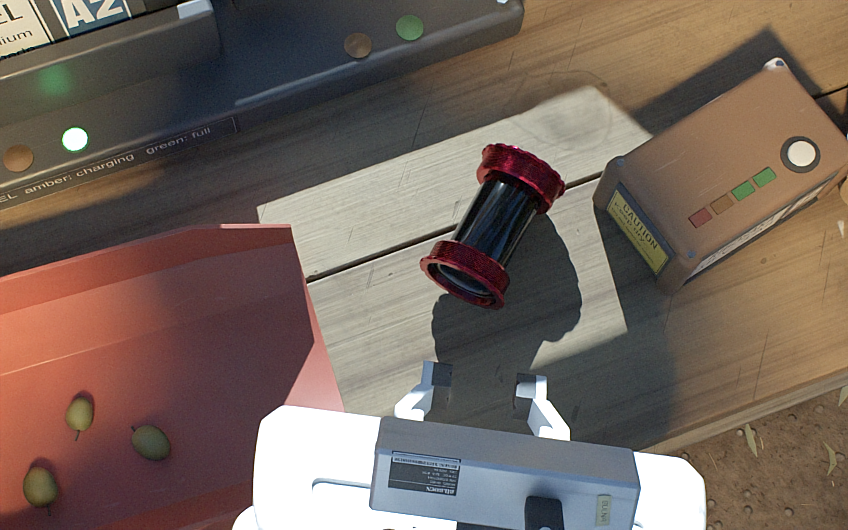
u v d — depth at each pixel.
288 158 0.724
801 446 1.552
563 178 0.723
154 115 0.697
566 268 0.706
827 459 1.548
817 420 1.562
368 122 0.732
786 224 0.717
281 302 0.694
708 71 0.745
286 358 0.684
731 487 1.535
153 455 0.654
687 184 0.660
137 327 0.684
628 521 0.418
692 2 0.759
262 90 0.703
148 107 0.698
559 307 0.699
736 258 0.710
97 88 0.688
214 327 0.689
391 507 0.421
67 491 0.661
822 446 1.552
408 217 0.714
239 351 0.685
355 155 0.725
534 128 0.732
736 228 0.654
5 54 0.659
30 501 0.647
